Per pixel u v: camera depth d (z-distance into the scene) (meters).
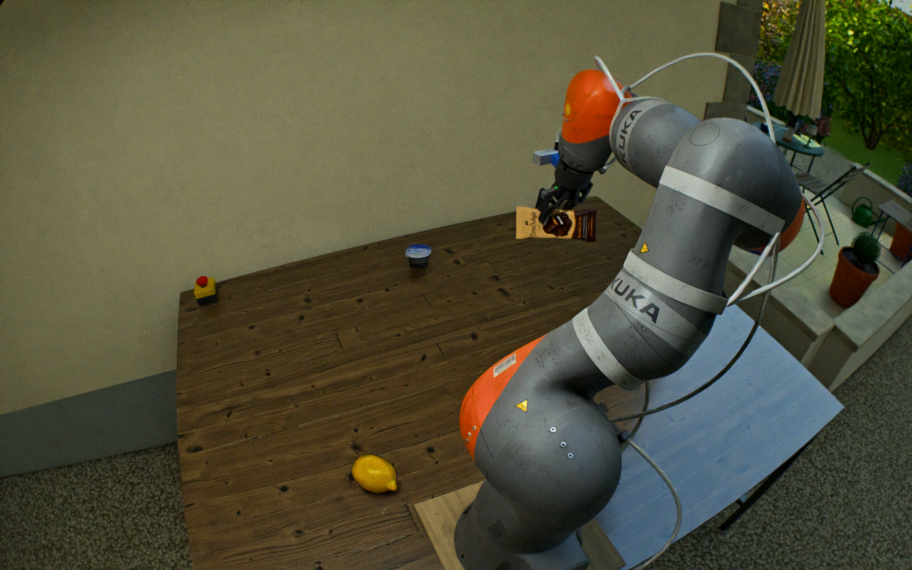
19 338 1.242
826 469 1.709
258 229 1.491
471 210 1.796
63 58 0.858
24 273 1.141
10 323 1.193
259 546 0.801
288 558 0.788
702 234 0.465
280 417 1.069
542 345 0.582
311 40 1.191
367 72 1.324
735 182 0.441
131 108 1.065
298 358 1.224
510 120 1.621
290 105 1.290
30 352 1.296
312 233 1.587
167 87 1.084
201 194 1.330
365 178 1.545
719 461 0.955
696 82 1.820
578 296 1.431
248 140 1.299
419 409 1.103
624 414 1.082
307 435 1.033
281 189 1.443
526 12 1.378
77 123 0.997
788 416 1.036
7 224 1.021
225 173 1.328
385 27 1.253
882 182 3.458
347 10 1.175
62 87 0.907
